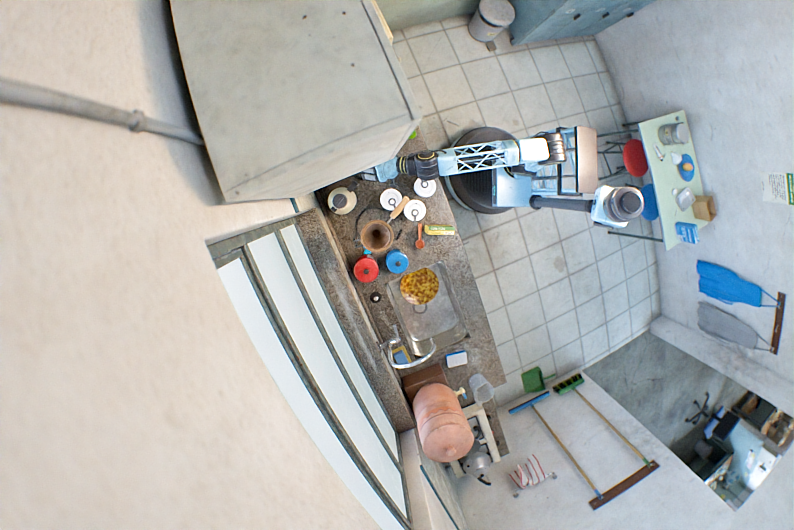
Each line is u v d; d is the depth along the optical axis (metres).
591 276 2.739
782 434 2.701
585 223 2.633
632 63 2.058
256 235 0.786
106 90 0.235
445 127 2.369
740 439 2.860
